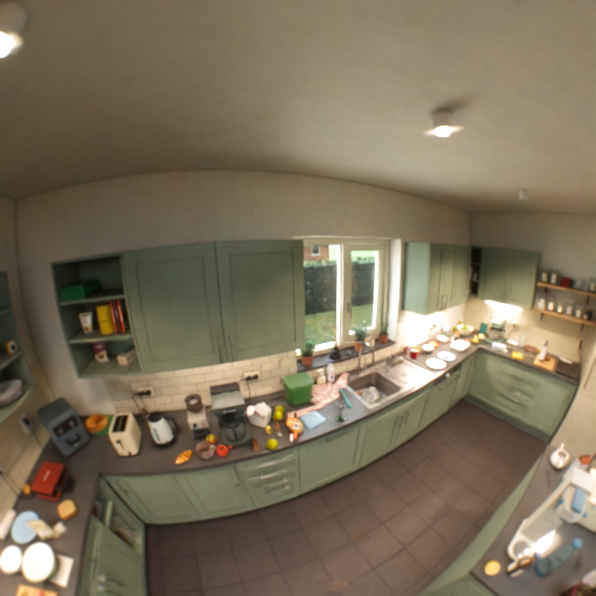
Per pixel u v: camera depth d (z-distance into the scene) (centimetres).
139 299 103.0
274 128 88.9
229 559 85.0
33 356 87.7
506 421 187.3
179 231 134.7
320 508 138.2
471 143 81.1
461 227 269.2
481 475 131.5
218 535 104.8
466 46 26.7
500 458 140.5
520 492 61.3
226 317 125.5
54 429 68.3
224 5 22.0
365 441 161.2
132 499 84.8
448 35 25.5
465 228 275.0
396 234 213.3
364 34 32.5
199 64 40.5
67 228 97.5
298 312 144.2
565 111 28.2
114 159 84.8
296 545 102.7
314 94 62.8
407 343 248.5
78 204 98.5
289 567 83.2
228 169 140.3
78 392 111.8
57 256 96.6
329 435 140.9
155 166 111.0
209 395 160.1
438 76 42.7
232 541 101.6
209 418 146.0
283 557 91.7
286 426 142.8
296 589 65.0
